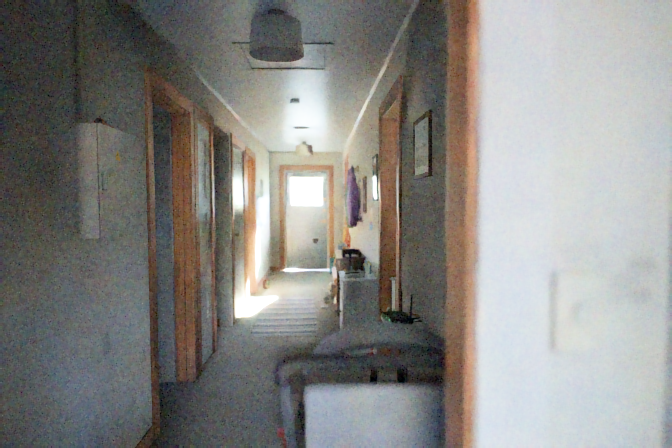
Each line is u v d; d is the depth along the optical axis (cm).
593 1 70.1
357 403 123.6
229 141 552.6
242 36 315.1
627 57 70.7
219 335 522.0
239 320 588.8
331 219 1021.1
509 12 68.0
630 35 70.5
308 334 520.8
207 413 327.7
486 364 70.6
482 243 69.6
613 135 71.2
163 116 370.2
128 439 254.6
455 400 78.0
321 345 129.7
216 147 549.7
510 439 71.4
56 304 185.2
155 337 292.1
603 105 71.0
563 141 71.0
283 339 505.8
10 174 157.9
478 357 70.6
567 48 70.3
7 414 155.7
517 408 71.2
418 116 259.6
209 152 449.2
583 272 71.9
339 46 335.8
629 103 71.1
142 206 276.8
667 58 70.9
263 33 262.6
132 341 260.8
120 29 247.1
